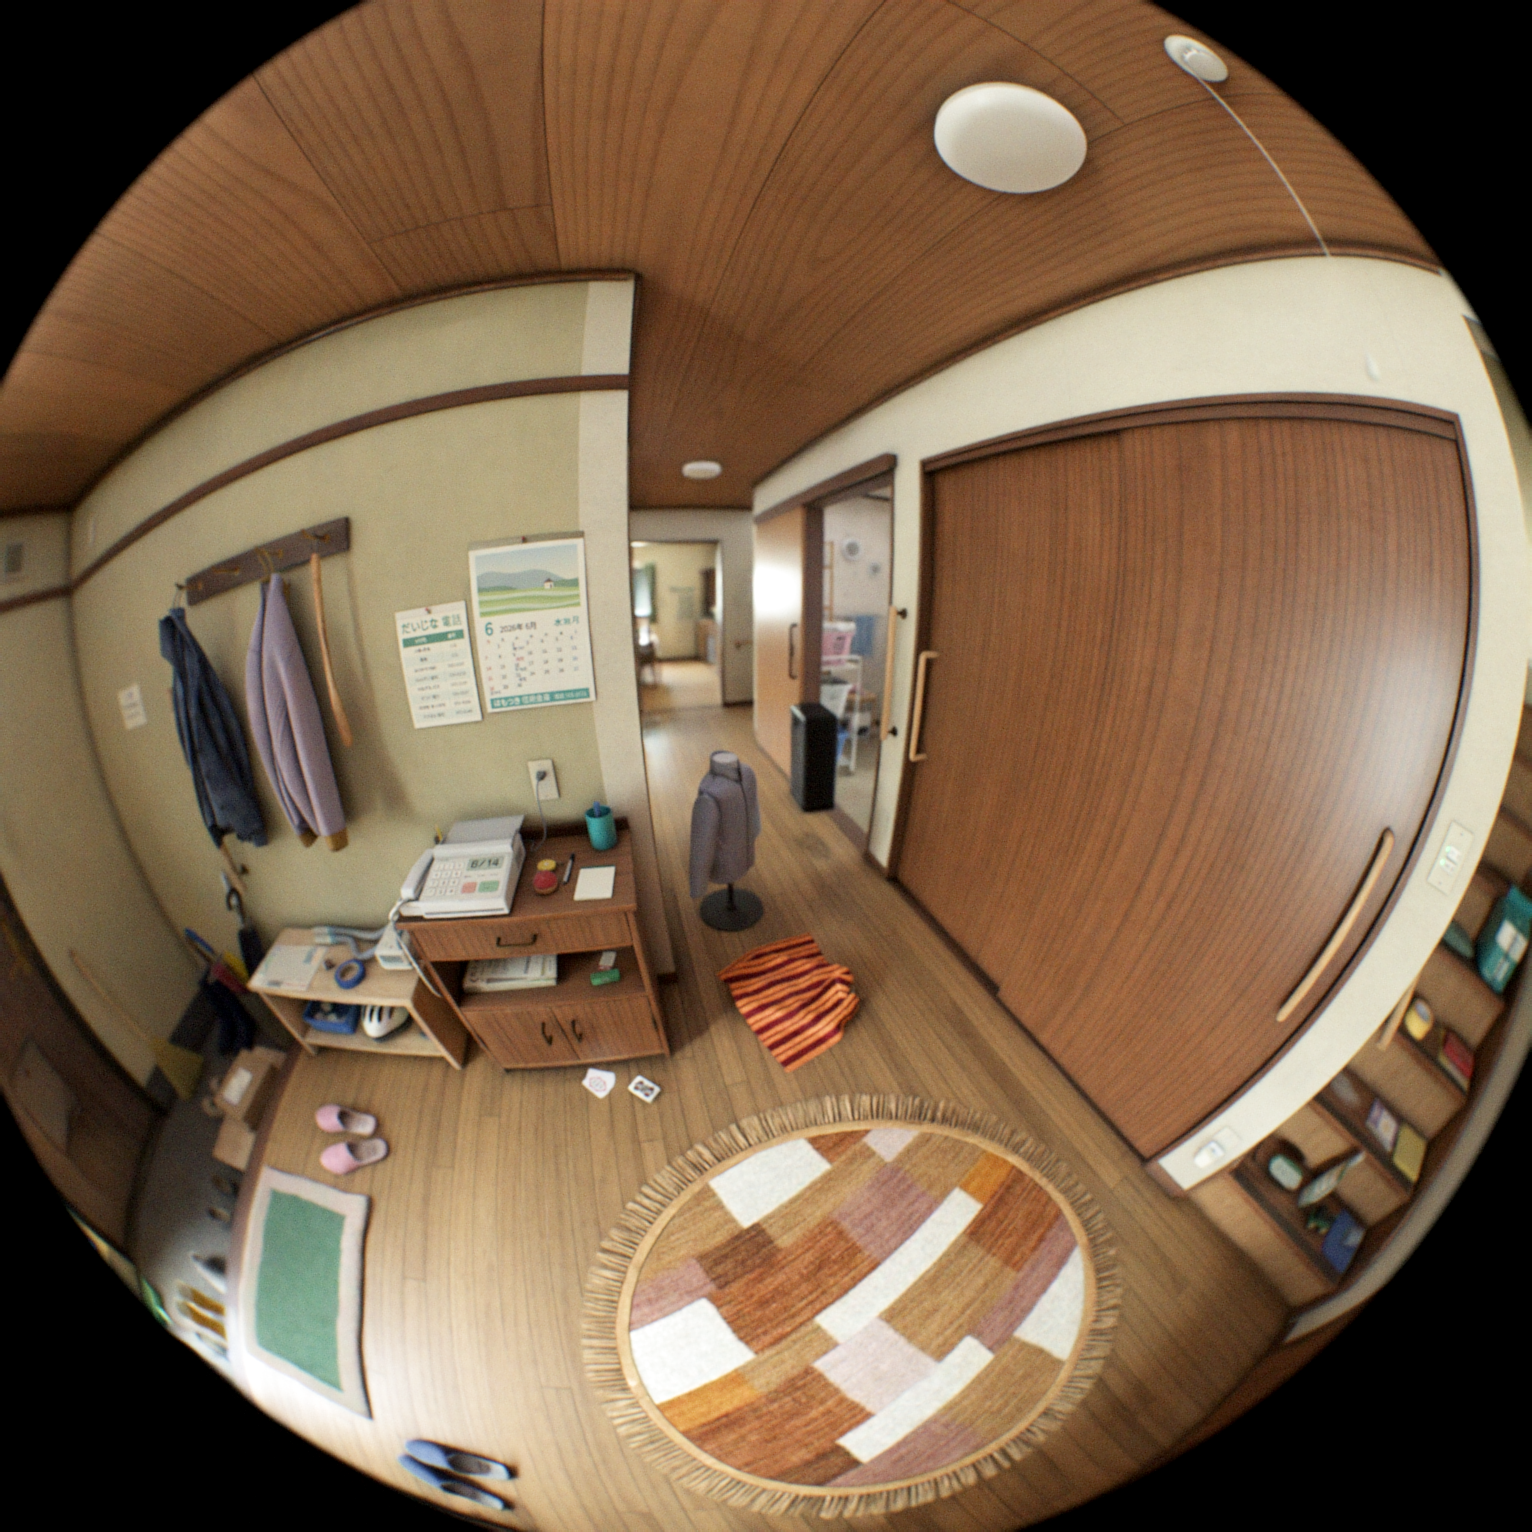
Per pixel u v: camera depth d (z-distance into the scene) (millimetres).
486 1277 369
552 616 966
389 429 655
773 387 1487
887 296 789
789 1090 1062
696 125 234
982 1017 1242
